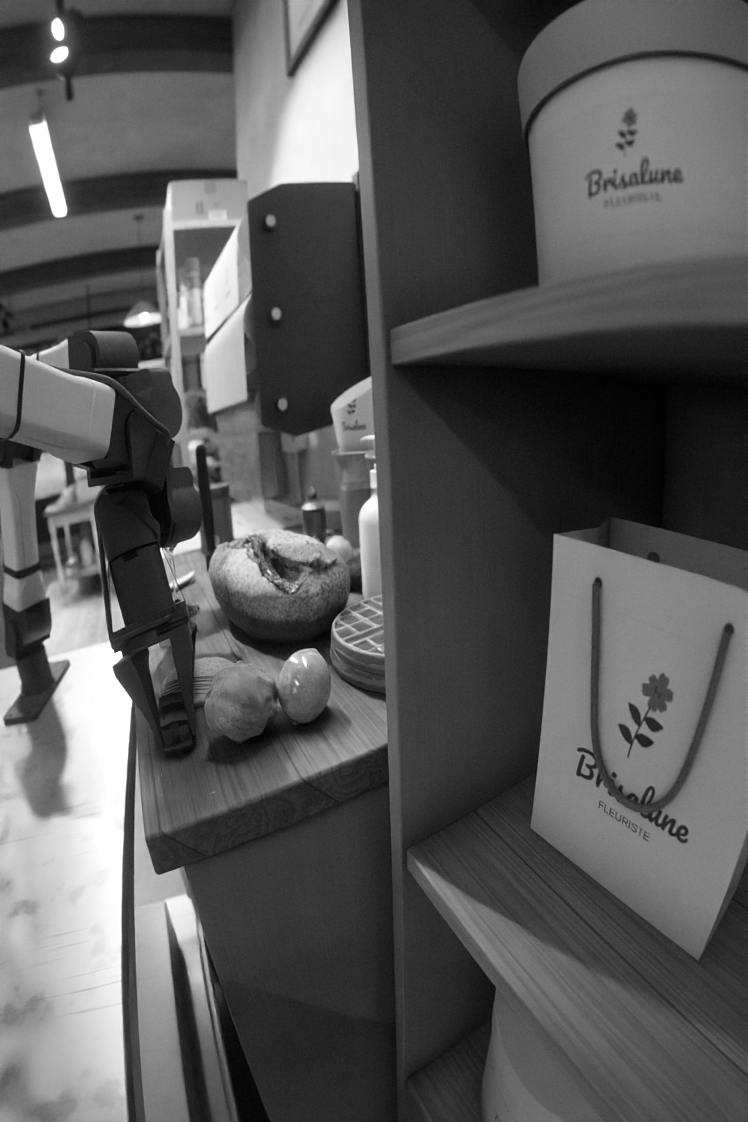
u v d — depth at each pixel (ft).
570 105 0.593
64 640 11.233
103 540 1.441
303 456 5.523
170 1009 2.501
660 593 0.855
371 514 2.158
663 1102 0.609
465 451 1.111
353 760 1.368
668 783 0.890
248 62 5.054
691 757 0.816
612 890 1.062
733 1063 0.612
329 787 1.348
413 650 1.167
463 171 0.938
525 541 1.270
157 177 10.116
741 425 1.243
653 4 0.413
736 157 0.452
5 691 2.521
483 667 1.297
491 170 0.969
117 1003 0.984
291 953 1.479
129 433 1.335
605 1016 0.799
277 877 1.377
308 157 4.025
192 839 1.180
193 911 3.578
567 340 0.593
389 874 1.600
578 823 1.147
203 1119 2.175
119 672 1.363
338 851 1.464
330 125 3.523
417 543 1.103
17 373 0.996
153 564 1.471
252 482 7.369
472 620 1.238
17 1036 0.852
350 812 1.449
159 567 1.495
